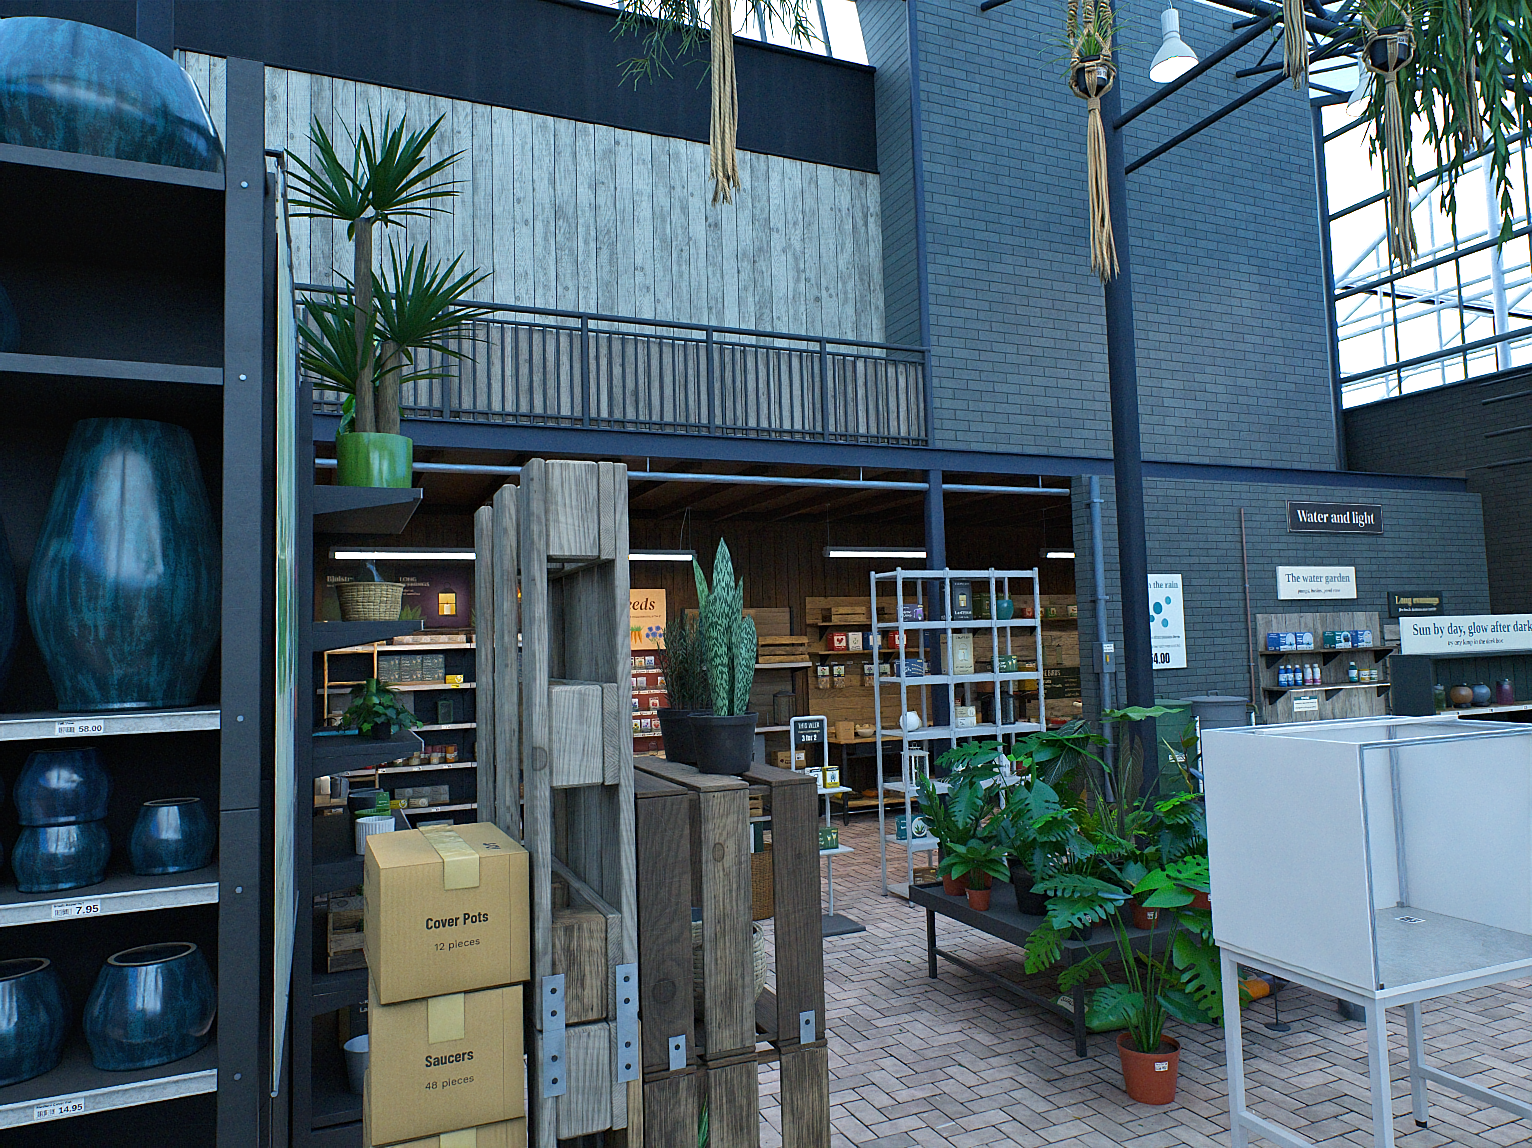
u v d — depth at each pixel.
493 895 1.413
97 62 2.041
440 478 8.135
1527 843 3.427
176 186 2.055
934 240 8.339
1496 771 3.521
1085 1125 3.816
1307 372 9.973
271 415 2.566
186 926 2.425
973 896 5.120
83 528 2.043
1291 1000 5.033
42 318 2.405
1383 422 11.749
